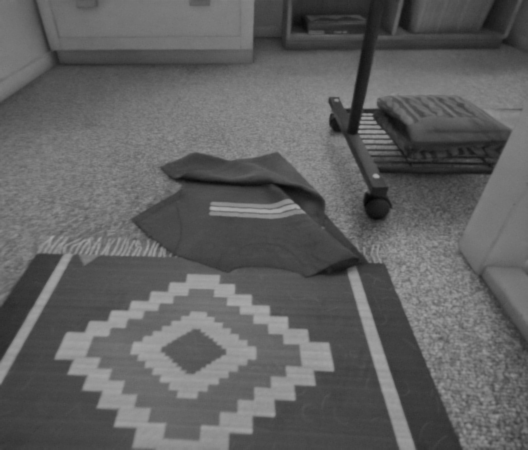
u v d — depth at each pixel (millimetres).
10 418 452
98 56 1698
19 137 1098
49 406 461
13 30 1424
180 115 1209
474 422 443
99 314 571
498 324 550
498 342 527
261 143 1037
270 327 546
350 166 927
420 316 563
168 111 1238
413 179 873
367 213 746
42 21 1580
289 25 1778
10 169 946
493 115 926
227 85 1440
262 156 967
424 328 546
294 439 426
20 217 782
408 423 438
